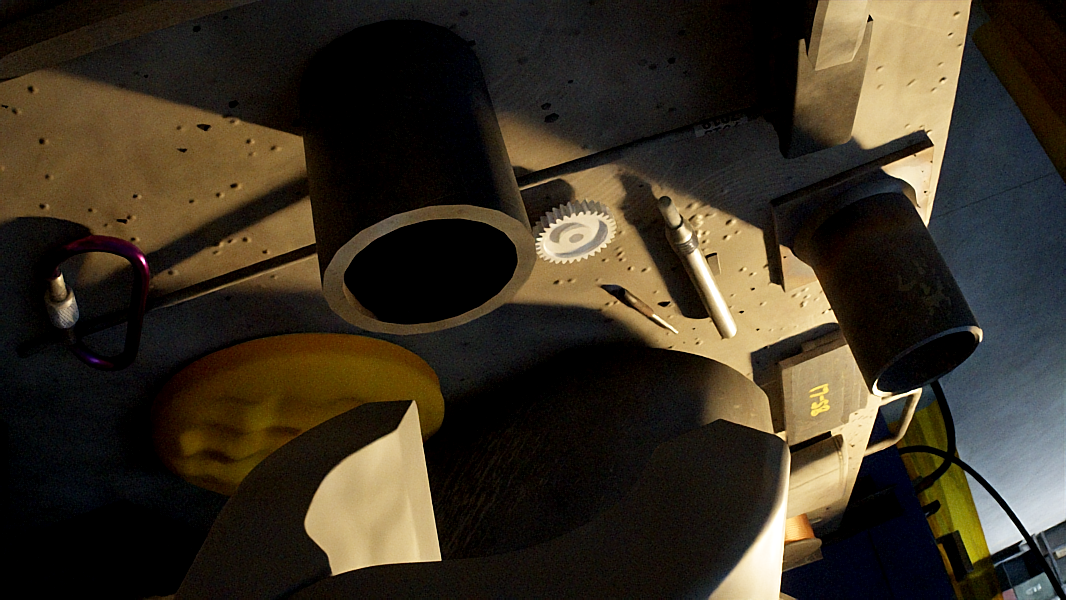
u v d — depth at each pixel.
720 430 0.183
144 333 0.367
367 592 0.128
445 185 0.233
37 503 0.475
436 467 0.451
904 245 0.385
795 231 0.420
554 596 0.125
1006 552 10.057
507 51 0.292
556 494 0.420
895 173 0.400
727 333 0.472
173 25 0.246
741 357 0.533
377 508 0.182
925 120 0.380
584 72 0.309
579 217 0.357
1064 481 6.986
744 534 0.138
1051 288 3.044
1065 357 3.833
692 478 0.157
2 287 0.316
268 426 0.415
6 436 0.391
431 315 0.274
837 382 0.578
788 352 0.546
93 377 0.383
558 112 0.322
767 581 0.150
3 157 0.265
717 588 0.127
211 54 0.260
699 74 0.323
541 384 0.456
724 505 0.147
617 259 0.411
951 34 0.334
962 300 0.376
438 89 0.254
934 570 0.980
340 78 0.259
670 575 0.127
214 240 0.331
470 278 0.278
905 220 0.394
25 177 0.275
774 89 0.313
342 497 0.169
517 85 0.306
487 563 0.134
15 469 0.436
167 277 0.341
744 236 0.422
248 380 0.381
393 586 0.130
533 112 0.319
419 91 0.252
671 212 0.375
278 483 0.160
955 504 5.926
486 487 0.433
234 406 0.395
